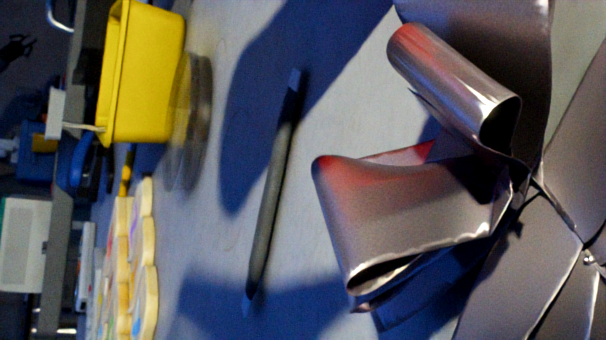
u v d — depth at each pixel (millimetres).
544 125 133
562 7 156
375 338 220
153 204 687
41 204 1638
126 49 600
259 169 361
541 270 142
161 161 672
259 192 356
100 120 765
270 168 318
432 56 123
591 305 133
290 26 340
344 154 260
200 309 448
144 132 615
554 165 145
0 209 1607
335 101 274
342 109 267
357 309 160
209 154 476
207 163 479
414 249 130
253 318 341
